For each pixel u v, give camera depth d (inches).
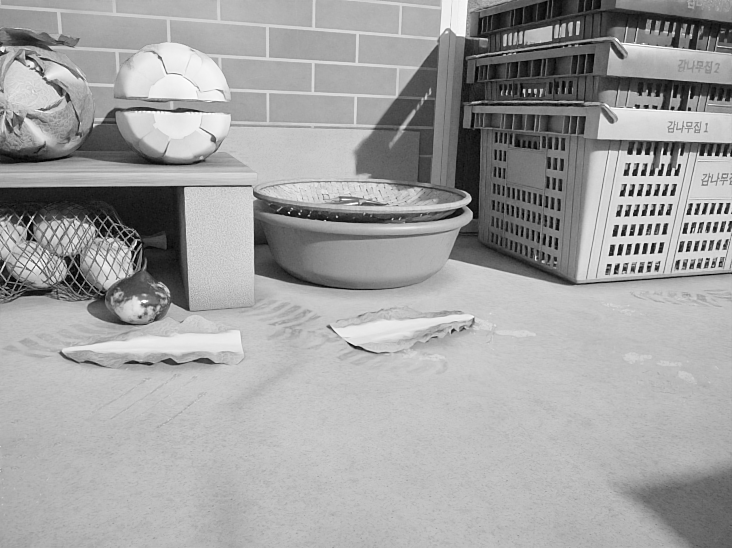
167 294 33.49
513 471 20.73
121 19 45.90
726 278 47.72
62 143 35.42
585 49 38.87
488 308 38.18
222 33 48.50
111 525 17.32
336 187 51.52
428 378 27.80
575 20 40.95
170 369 27.74
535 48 44.69
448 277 45.07
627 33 38.65
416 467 20.77
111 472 19.82
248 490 19.18
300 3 49.84
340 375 27.78
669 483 20.29
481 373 28.54
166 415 23.62
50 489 18.80
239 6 48.38
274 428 22.97
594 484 20.12
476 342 32.40
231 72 49.50
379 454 21.49
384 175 55.72
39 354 28.80
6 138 32.62
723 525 18.21
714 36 40.99
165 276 42.66
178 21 47.23
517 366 29.48
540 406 25.47
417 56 54.27
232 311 35.90
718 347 32.86
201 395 25.37
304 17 50.23
